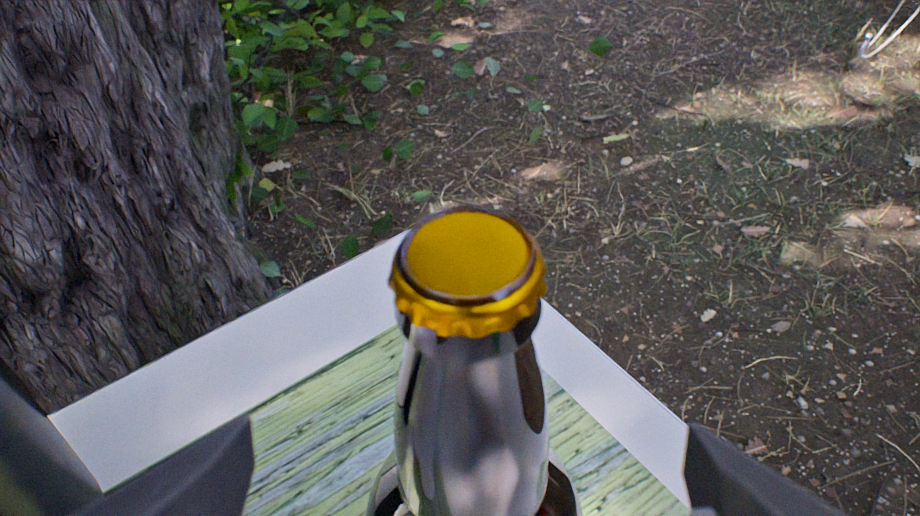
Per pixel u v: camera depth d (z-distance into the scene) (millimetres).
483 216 147
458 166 1640
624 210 1507
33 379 710
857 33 1982
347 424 380
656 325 1294
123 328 776
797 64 1884
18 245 648
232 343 423
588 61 1936
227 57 1855
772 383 1198
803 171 1577
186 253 838
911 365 1212
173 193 818
